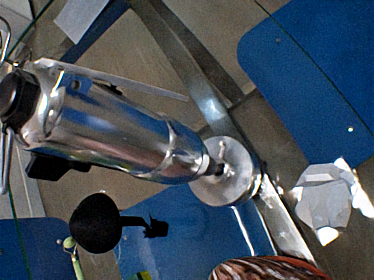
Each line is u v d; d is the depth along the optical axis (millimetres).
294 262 279
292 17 609
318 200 257
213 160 283
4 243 575
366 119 498
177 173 207
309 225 263
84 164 161
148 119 171
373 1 509
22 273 575
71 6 602
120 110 149
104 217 281
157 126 178
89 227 274
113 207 289
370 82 504
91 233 275
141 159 174
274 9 1093
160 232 373
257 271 252
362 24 521
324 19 569
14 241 591
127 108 156
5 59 648
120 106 150
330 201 254
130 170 181
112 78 149
